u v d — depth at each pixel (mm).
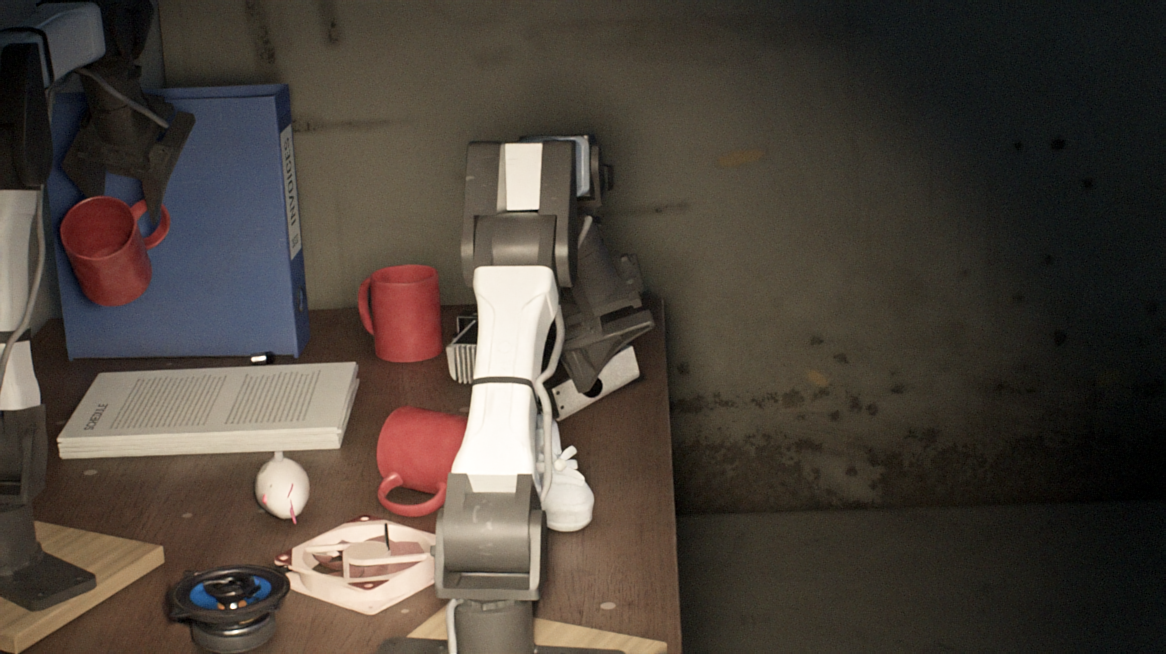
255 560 1860
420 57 3499
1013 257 3575
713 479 3725
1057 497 3714
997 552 3524
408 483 1976
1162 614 3262
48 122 1799
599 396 2108
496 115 3527
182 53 3511
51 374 2400
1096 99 3482
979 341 3625
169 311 2414
